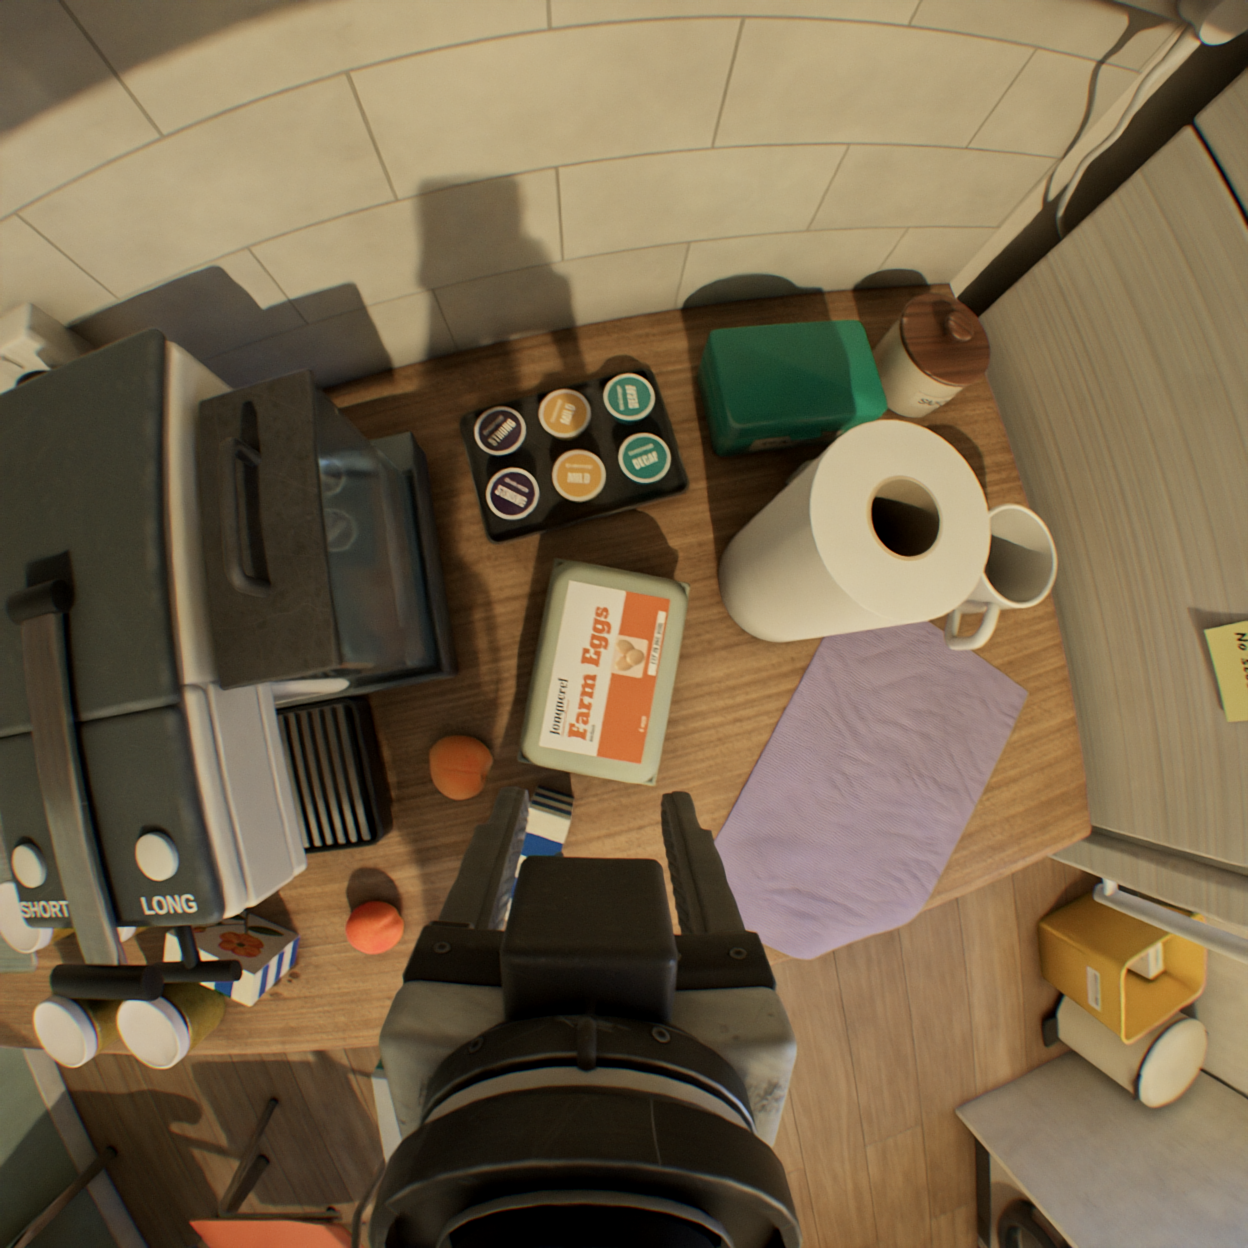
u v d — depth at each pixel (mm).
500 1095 79
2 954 428
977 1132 1221
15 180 186
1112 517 459
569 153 317
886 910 495
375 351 476
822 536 289
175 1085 1212
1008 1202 1118
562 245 406
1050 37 241
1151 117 309
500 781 488
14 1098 992
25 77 144
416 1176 64
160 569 230
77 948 441
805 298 543
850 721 508
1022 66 267
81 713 218
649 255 442
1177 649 410
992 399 548
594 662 431
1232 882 362
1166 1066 980
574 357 523
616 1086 80
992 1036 1369
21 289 251
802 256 478
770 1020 106
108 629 221
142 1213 1141
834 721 507
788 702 508
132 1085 1198
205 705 245
